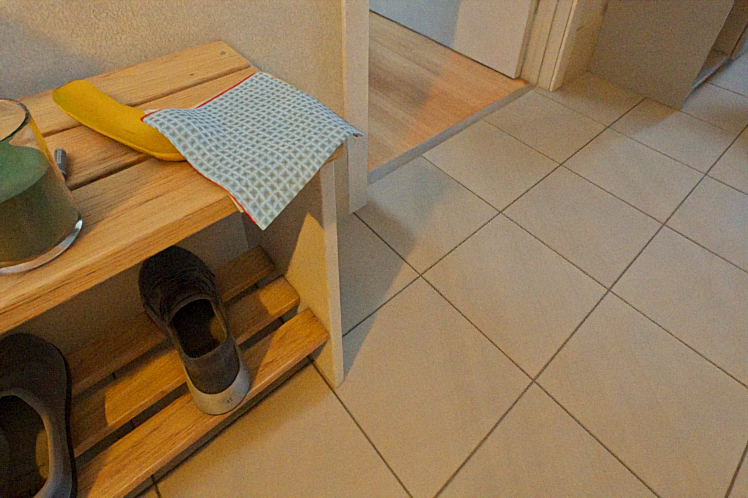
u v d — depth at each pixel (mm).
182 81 549
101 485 515
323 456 689
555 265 980
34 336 607
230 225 836
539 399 762
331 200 522
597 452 701
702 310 902
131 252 361
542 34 1480
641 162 1265
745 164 1269
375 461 686
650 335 857
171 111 446
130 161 434
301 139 450
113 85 538
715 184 1201
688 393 774
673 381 790
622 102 1514
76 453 548
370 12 2070
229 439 703
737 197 1164
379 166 1222
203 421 571
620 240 1040
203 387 549
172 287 599
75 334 717
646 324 875
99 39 560
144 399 589
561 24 1428
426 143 1301
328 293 612
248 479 663
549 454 698
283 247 689
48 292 329
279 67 763
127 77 554
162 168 423
